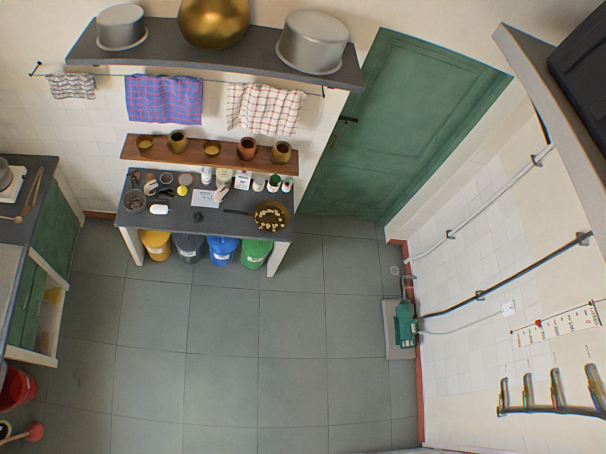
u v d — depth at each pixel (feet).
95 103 5.658
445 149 7.814
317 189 9.756
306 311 9.526
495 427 5.757
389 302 9.932
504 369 5.952
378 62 5.934
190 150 6.538
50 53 4.508
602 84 2.474
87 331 7.967
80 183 7.935
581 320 4.350
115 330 8.176
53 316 7.640
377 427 8.360
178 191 7.247
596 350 4.087
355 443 8.061
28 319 5.964
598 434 3.955
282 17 4.414
